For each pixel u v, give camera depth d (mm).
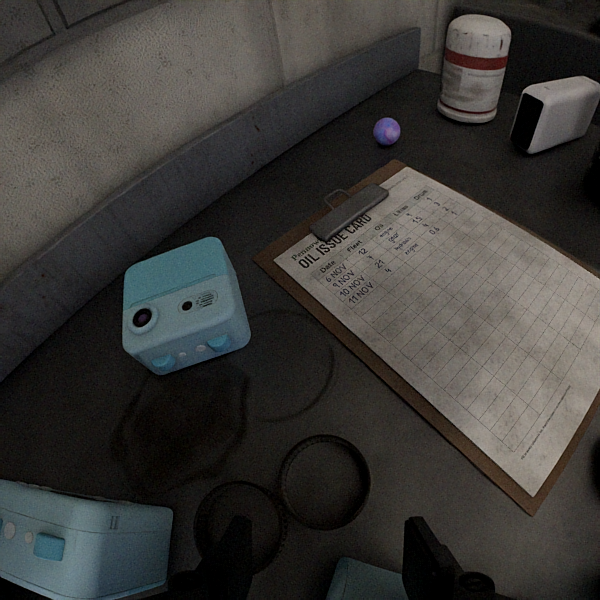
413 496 196
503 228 306
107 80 253
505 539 169
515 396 216
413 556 103
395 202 347
